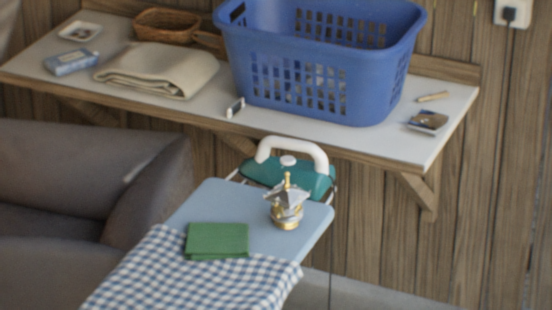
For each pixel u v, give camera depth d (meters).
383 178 4.234
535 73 3.832
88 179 3.976
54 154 4.003
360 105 3.637
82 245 3.469
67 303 3.530
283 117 3.744
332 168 3.441
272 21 3.975
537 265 4.143
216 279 3.079
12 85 4.717
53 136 4.021
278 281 3.069
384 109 3.687
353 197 4.318
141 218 3.590
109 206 3.989
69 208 4.031
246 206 3.359
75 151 3.992
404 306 4.447
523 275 4.183
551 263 4.118
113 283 3.056
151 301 3.001
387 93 3.650
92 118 4.342
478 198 4.118
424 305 4.452
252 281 3.073
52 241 3.483
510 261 4.179
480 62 3.890
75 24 4.260
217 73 3.984
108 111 4.586
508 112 3.929
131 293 3.028
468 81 3.916
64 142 4.008
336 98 3.652
